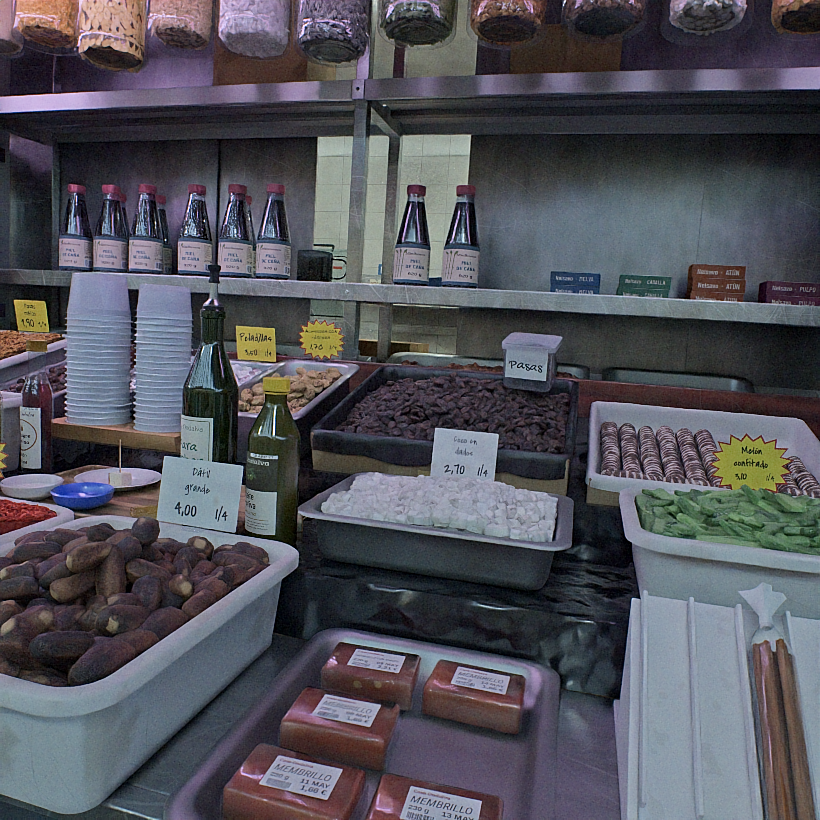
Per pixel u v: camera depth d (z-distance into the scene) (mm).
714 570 672
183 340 1151
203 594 604
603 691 676
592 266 1599
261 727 554
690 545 660
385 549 766
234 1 1168
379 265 3436
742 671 520
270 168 1800
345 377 1242
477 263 1433
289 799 453
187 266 1587
